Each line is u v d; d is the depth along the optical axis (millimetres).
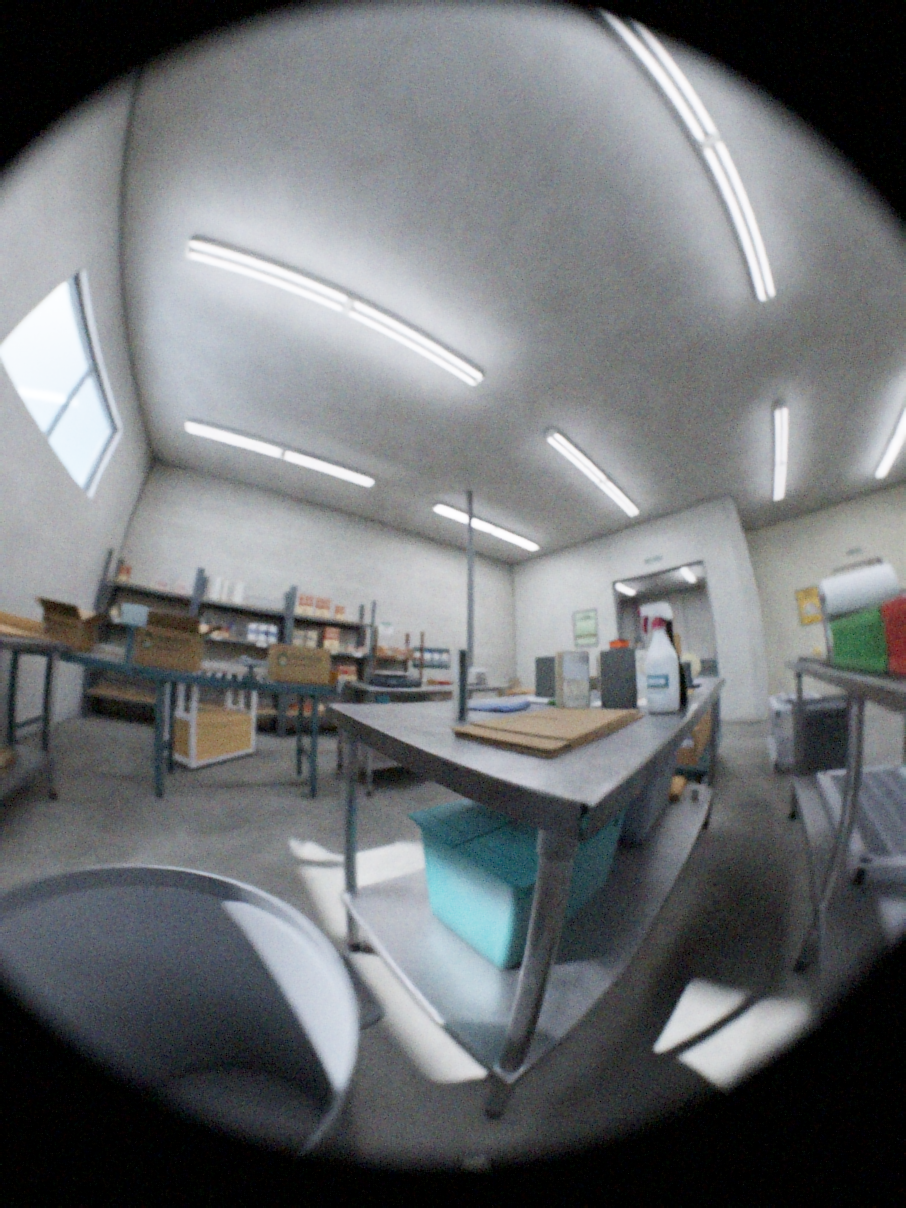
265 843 1069
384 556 4994
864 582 354
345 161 714
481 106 431
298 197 873
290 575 4030
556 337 1825
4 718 778
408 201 974
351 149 651
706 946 331
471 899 466
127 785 1128
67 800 714
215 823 1113
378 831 1372
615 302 1437
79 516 1674
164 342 1606
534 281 1424
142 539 2900
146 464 2874
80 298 753
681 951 357
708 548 3534
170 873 267
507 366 2157
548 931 209
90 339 1057
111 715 2203
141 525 2909
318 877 903
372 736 534
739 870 578
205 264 1126
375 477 3804
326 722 3867
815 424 1660
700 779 1374
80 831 588
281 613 3435
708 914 450
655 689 578
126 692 2261
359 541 4779
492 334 1878
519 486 3900
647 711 602
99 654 1341
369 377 2318
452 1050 217
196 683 1462
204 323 1563
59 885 125
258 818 1289
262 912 278
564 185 785
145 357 1675
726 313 1185
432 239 1209
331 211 994
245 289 1392
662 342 1625
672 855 636
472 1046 168
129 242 751
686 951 349
